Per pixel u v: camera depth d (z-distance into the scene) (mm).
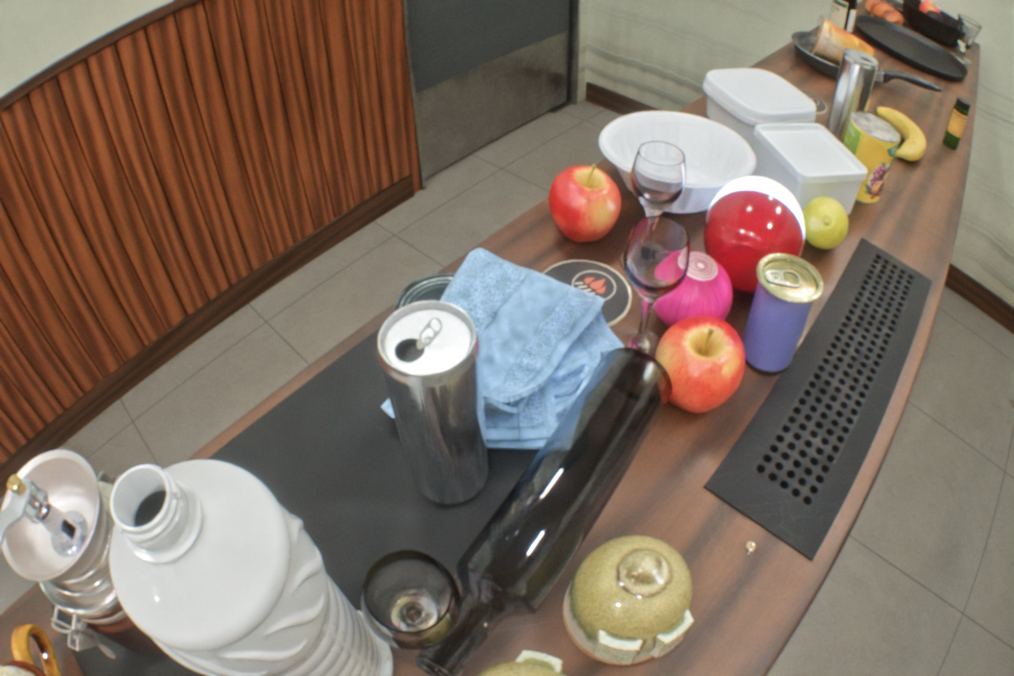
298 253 2187
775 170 664
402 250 2276
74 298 1530
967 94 1040
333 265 2235
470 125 2597
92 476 293
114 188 1484
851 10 1077
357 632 286
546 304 500
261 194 1929
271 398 518
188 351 1968
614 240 646
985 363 1801
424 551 418
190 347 1981
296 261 2198
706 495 443
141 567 171
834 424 471
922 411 1688
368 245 2304
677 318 517
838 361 518
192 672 343
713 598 386
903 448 1602
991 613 1161
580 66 2905
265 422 495
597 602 334
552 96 2918
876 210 690
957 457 1550
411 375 328
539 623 383
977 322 1947
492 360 478
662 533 425
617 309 573
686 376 454
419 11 2045
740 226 524
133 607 173
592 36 2789
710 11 2257
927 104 955
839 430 460
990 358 1815
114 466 1644
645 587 323
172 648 181
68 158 1313
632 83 2803
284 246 2123
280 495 448
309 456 473
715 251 547
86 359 1656
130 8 1234
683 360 456
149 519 220
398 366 336
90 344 1647
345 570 407
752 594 385
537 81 2770
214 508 190
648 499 445
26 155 1197
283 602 196
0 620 344
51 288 1446
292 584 202
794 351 507
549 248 639
